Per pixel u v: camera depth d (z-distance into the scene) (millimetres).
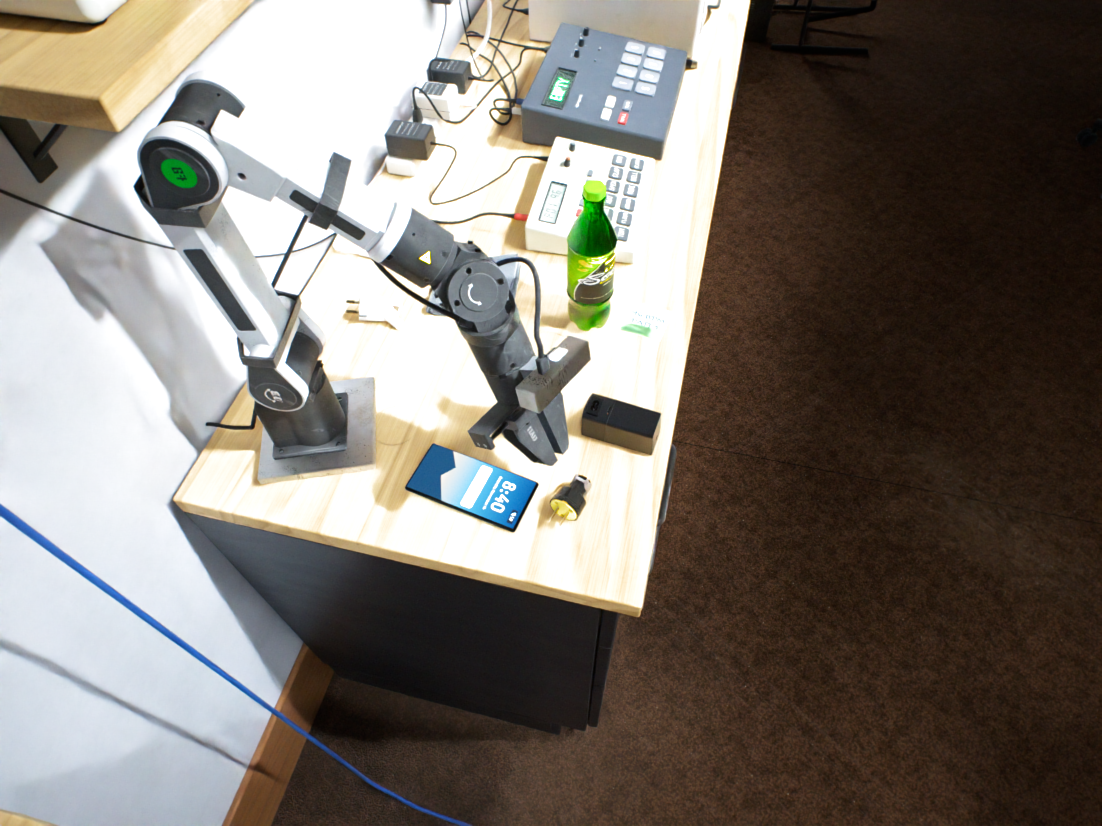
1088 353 1952
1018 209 2306
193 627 981
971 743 1387
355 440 890
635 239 1074
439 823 1321
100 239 703
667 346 990
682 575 1596
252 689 1177
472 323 678
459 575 829
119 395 767
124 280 743
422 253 625
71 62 412
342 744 1403
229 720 1123
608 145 1227
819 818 1317
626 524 832
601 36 1359
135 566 843
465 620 960
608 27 1413
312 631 1218
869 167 2445
